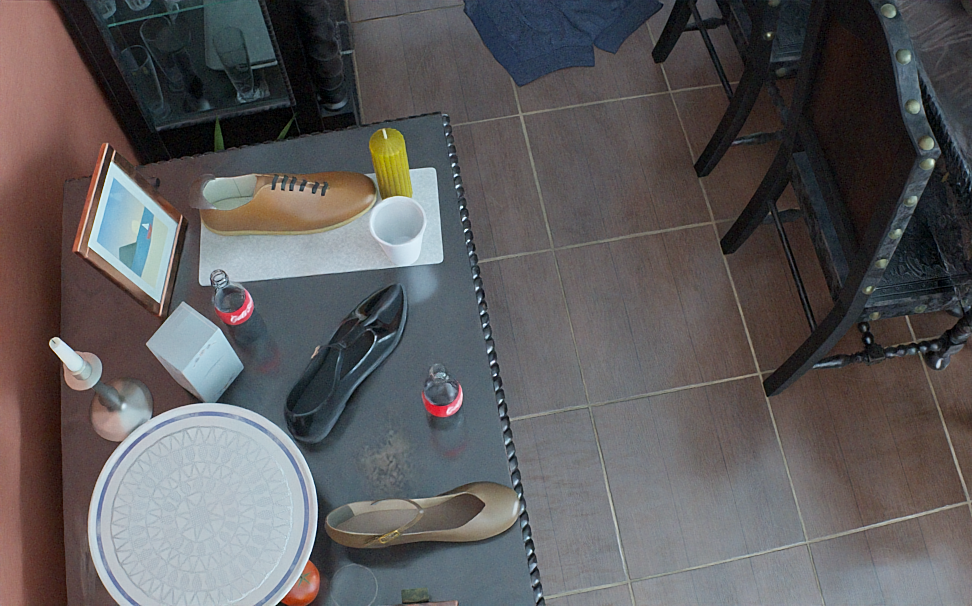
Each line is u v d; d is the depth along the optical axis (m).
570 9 2.899
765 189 2.302
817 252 2.089
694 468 2.315
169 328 1.308
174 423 1.281
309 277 1.490
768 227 2.579
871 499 2.258
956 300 1.992
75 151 1.894
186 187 1.568
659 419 2.371
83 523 1.340
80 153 1.923
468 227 1.522
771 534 2.238
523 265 2.562
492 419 1.384
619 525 2.267
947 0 1.919
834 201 1.908
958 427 2.320
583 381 2.422
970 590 2.149
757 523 2.251
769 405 2.373
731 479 2.299
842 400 2.367
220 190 1.515
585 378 2.424
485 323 1.451
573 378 2.425
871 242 1.738
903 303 1.973
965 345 2.411
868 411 2.352
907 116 1.465
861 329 2.313
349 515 1.278
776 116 2.727
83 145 1.949
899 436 2.320
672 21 2.681
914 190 1.535
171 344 1.297
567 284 2.533
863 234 1.822
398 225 1.480
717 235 2.576
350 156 1.578
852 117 1.738
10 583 1.284
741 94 2.355
